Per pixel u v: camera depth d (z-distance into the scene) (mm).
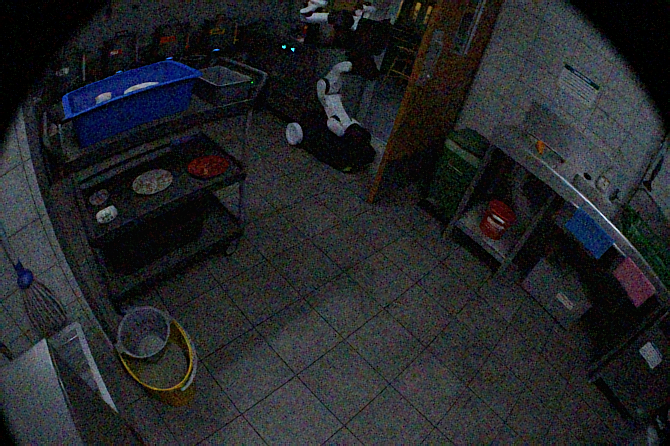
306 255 1884
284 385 1379
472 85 2104
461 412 1455
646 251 1189
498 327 1858
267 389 1349
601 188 1641
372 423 1348
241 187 1450
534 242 2360
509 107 1988
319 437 1263
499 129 1591
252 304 1602
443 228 2352
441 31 1399
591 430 1475
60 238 757
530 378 1660
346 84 2667
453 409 1459
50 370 359
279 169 2380
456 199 2248
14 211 552
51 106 1503
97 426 435
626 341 1430
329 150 2428
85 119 706
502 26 1627
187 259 1461
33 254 688
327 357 1512
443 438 1353
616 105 1323
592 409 1582
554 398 1596
